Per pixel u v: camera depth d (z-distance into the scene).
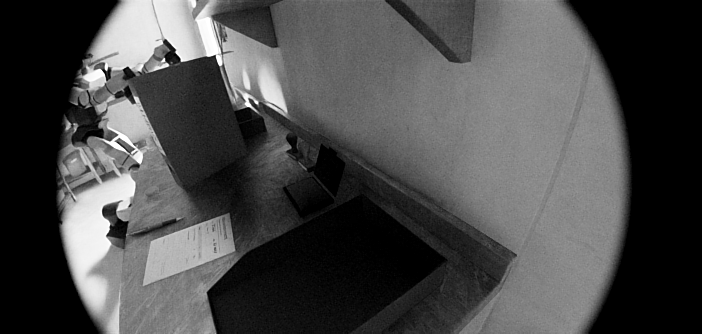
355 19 0.492
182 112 0.592
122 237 1.651
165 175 0.738
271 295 0.366
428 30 0.272
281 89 1.041
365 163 0.563
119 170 3.047
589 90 0.224
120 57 2.644
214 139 0.683
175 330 0.331
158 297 0.379
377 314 0.275
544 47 0.246
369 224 0.467
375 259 0.401
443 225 0.403
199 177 0.672
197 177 0.668
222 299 0.367
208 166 0.687
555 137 0.275
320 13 0.585
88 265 1.653
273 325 0.327
